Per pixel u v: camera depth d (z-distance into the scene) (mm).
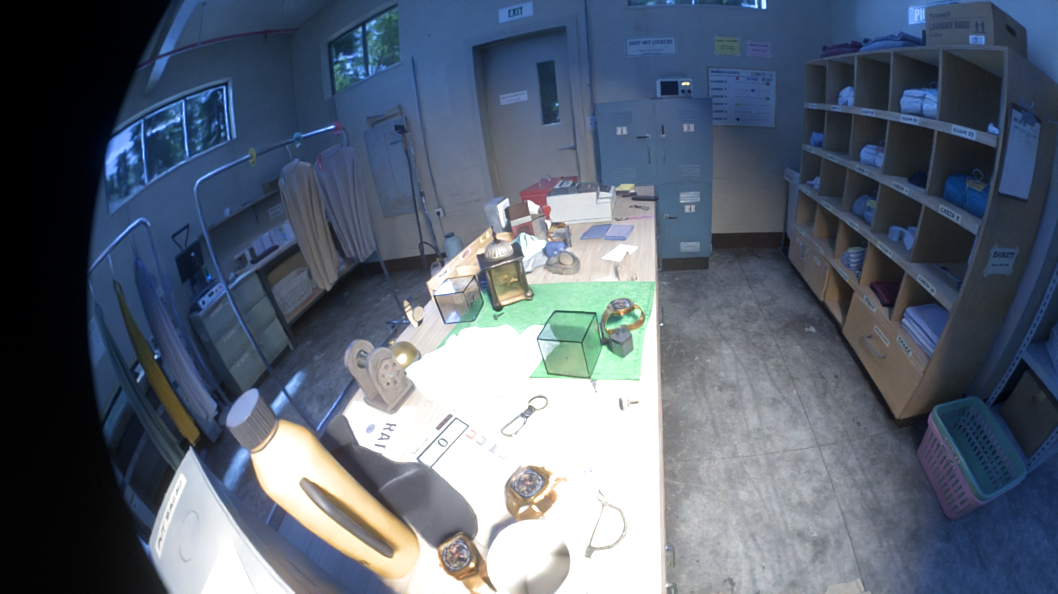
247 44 932
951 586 646
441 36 2007
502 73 2383
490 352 580
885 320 1439
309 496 147
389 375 448
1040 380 923
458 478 357
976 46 587
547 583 266
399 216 2877
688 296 2479
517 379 515
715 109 2476
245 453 1004
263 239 1806
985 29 539
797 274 2693
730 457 1363
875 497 1083
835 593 786
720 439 1444
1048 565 444
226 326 1220
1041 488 776
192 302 1002
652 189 1550
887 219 1488
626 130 2184
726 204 2926
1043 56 474
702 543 1042
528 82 2449
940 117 903
